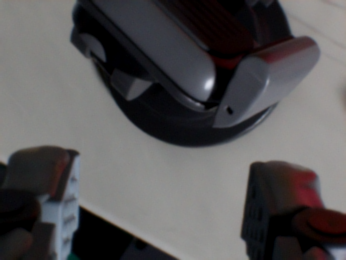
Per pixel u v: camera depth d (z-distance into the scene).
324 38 0.307
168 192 0.317
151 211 0.319
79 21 0.225
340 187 0.302
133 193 0.321
